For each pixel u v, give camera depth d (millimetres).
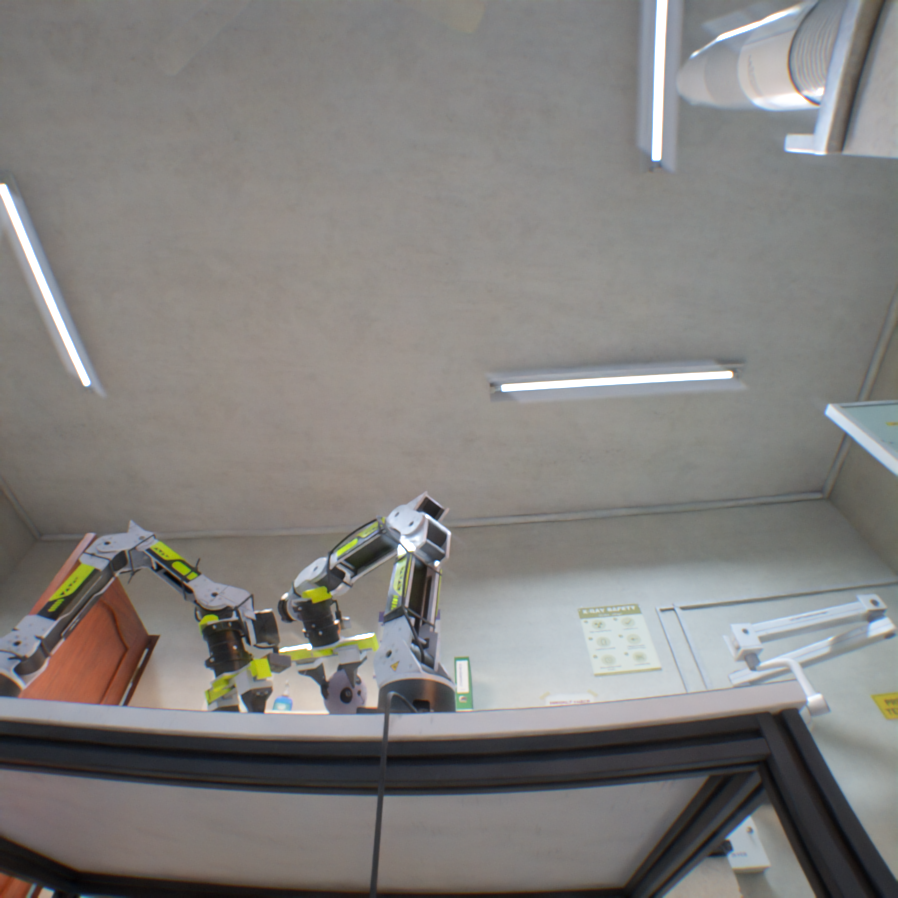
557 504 3139
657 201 2115
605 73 1825
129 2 1701
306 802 660
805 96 305
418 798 631
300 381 2702
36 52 1795
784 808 423
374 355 2606
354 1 1706
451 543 3101
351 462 2998
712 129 1920
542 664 2333
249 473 3068
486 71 1847
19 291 2418
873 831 1522
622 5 1678
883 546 2531
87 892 1098
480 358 2598
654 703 506
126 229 2244
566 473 3000
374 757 509
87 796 727
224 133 2003
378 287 2401
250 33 1773
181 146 2031
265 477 3082
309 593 976
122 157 2052
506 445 2899
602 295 2383
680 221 2159
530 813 668
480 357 2595
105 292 2426
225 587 923
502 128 1976
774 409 2702
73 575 882
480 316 2470
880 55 209
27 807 802
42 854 1044
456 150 2036
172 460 3030
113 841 905
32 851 1023
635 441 2857
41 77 1849
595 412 2757
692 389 2561
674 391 2665
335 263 2338
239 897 1083
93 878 1124
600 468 2973
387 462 2990
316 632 957
